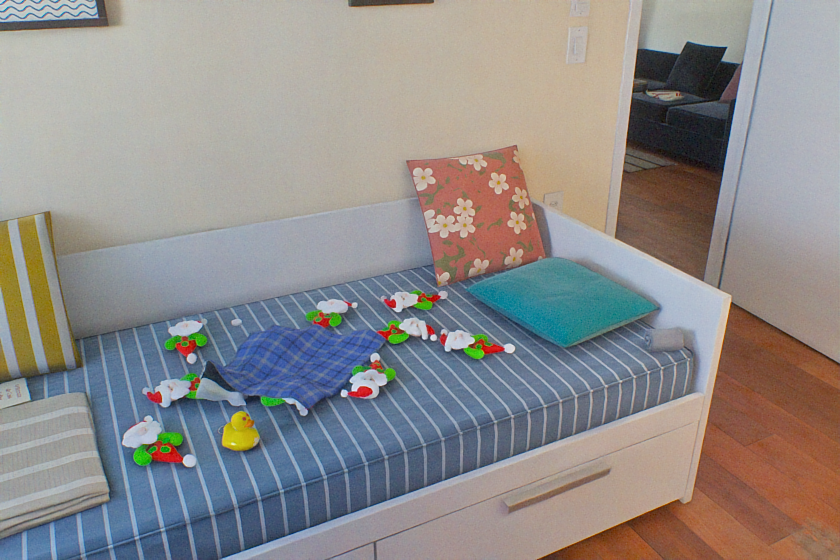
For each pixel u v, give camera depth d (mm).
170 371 1770
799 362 2724
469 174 2237
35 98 1734
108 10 1733
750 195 2973
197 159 1963
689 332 1886
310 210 2173
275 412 1608
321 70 2025
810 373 2654
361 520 1487
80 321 1945
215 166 1992
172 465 1450
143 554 1306
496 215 2239
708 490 2089
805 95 2653
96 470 1408
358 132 2148
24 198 1805
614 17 2410
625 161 5244
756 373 2656
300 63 1991
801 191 2736
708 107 5074
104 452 1484
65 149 1805
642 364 1799
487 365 1785
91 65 1761
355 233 2227
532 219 2309
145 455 1431
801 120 2686
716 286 3279
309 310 2064
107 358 1827
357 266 2275
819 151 2636
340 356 1820
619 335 1926
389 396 1666
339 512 1485
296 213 2156
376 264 2305
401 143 2227
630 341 1897
